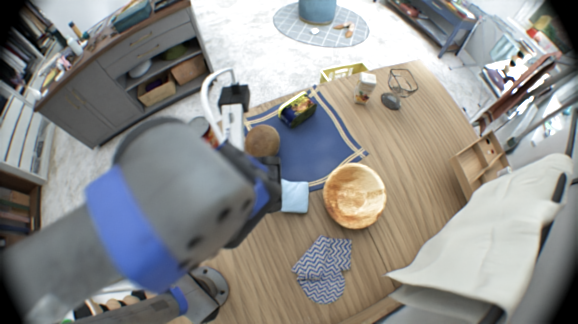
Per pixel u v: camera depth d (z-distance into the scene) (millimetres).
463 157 452
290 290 412
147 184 74
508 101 456
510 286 65
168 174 78
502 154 433
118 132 1573
